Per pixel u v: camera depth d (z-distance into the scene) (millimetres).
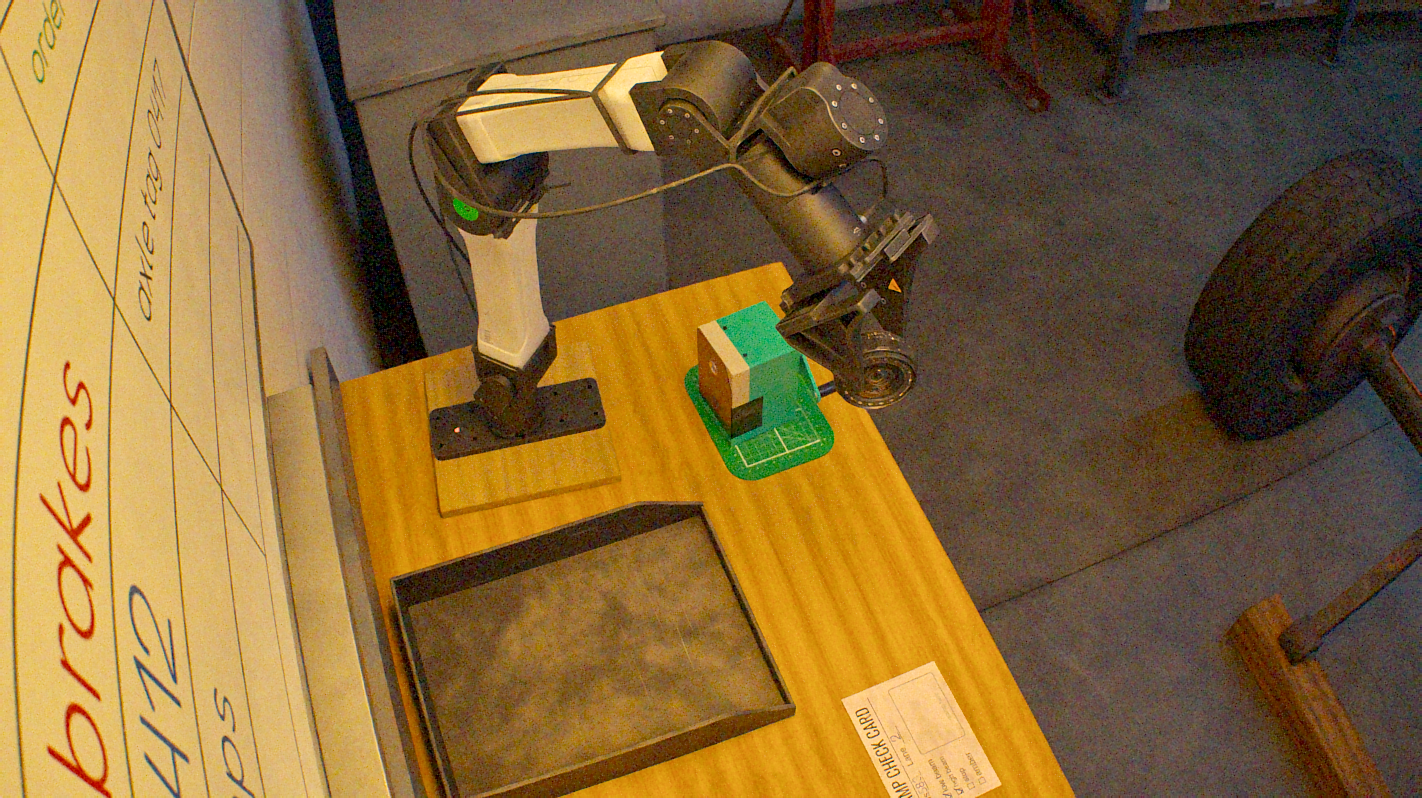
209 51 1020
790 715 1022
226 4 1191
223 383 711
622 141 791
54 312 402
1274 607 1962
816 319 786
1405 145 3148
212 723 465
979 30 3196
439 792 972
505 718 1020
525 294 1030
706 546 1146
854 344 797
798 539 1155
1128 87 3246
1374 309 1944
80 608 350
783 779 984
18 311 358
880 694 1036
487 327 1071
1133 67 3323
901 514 1173
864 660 1063
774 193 743
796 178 766
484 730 1011
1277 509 2228
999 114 3127
